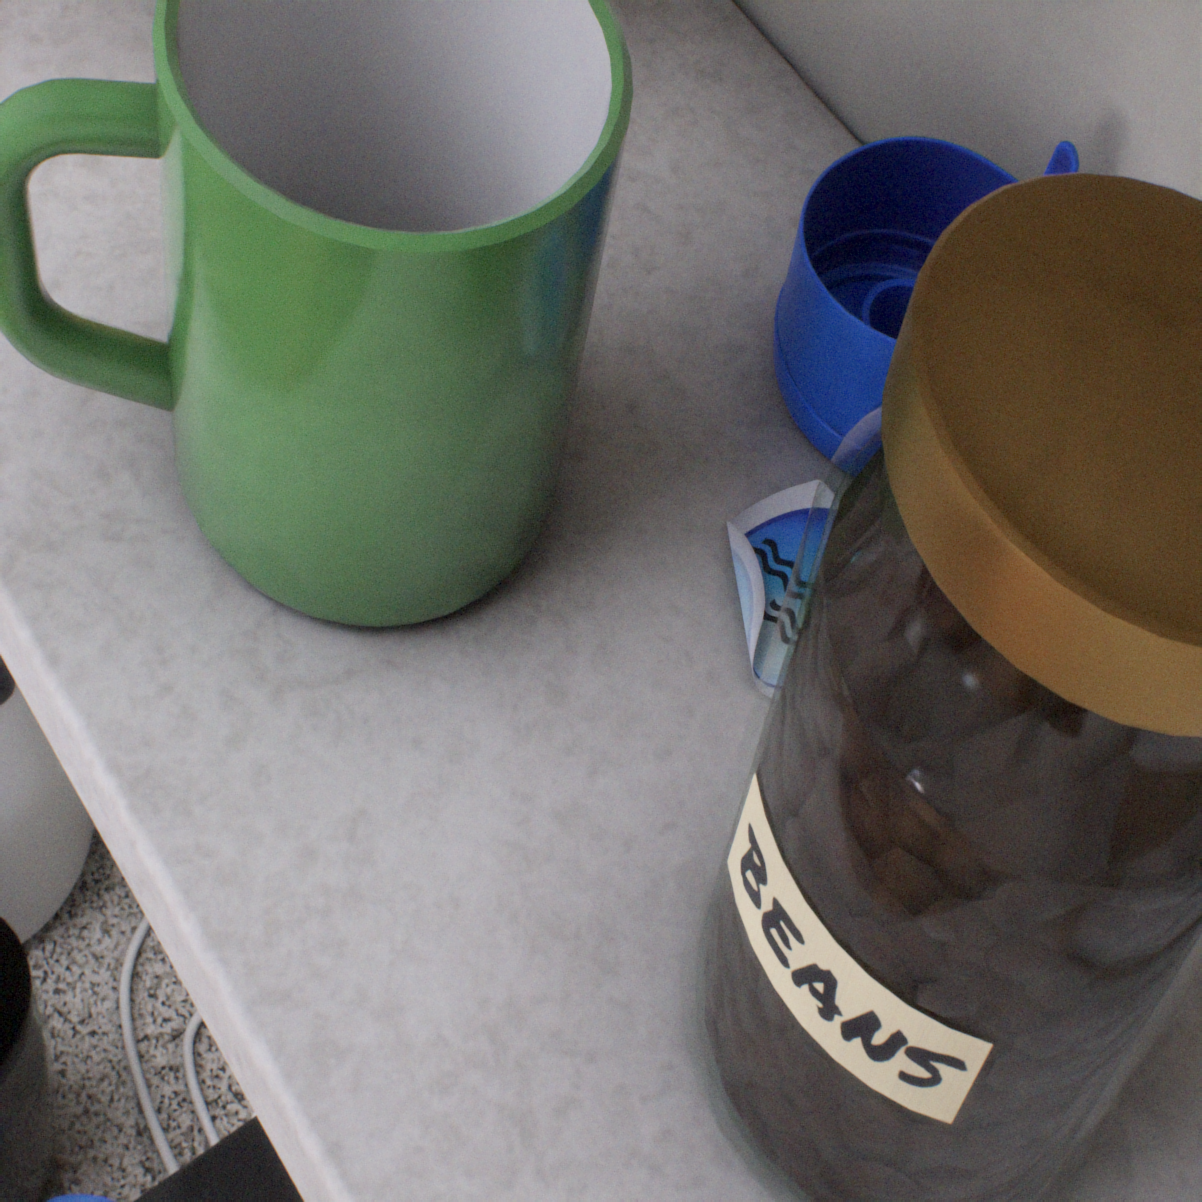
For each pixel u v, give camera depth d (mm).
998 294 253
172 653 372
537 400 356
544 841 364
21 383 400
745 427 430
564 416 376
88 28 461
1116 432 244
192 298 342
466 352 333
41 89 334
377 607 374
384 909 350
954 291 252
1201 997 371
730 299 450
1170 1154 352
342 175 405
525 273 327
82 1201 959
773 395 436
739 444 427
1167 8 404
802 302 415
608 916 358
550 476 385
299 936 344
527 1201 326
